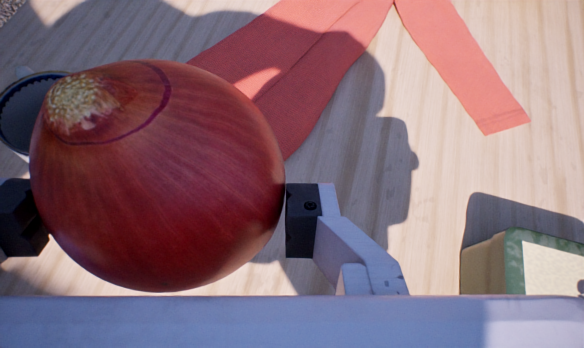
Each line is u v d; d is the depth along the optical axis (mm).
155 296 64
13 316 58
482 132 363
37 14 334
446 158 343
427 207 318
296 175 310
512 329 60
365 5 387
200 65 331
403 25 410
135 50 335
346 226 91
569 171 362
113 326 57
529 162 358
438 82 382
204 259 87
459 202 326
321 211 96
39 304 60
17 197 95
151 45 341
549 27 453
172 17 359
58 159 73
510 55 419
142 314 59
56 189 76
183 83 85
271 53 351
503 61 413
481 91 384
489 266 262
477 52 408
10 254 99
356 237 87
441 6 431
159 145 75
